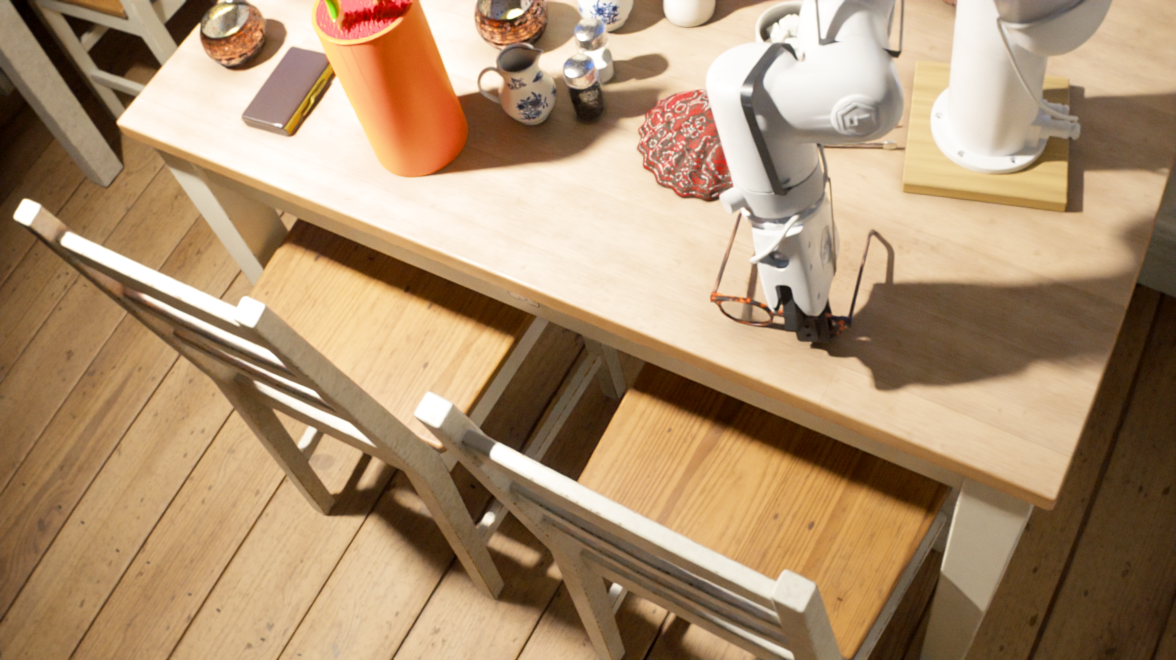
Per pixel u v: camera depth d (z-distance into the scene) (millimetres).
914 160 1211
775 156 943
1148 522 1738
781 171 954
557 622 1828
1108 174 1185
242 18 1490
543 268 1241
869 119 887
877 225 1201
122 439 2138
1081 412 1064
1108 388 1860
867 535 1346
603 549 1242
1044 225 1168
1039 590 1721
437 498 1546
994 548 1225
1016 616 1708
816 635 982
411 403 1532
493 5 1411
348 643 1864
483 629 1841
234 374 1623
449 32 1438
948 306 1142
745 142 938
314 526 1977
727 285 1195
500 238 1270
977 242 1172
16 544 2054
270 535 1982
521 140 1332
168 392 2162
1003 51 1053
